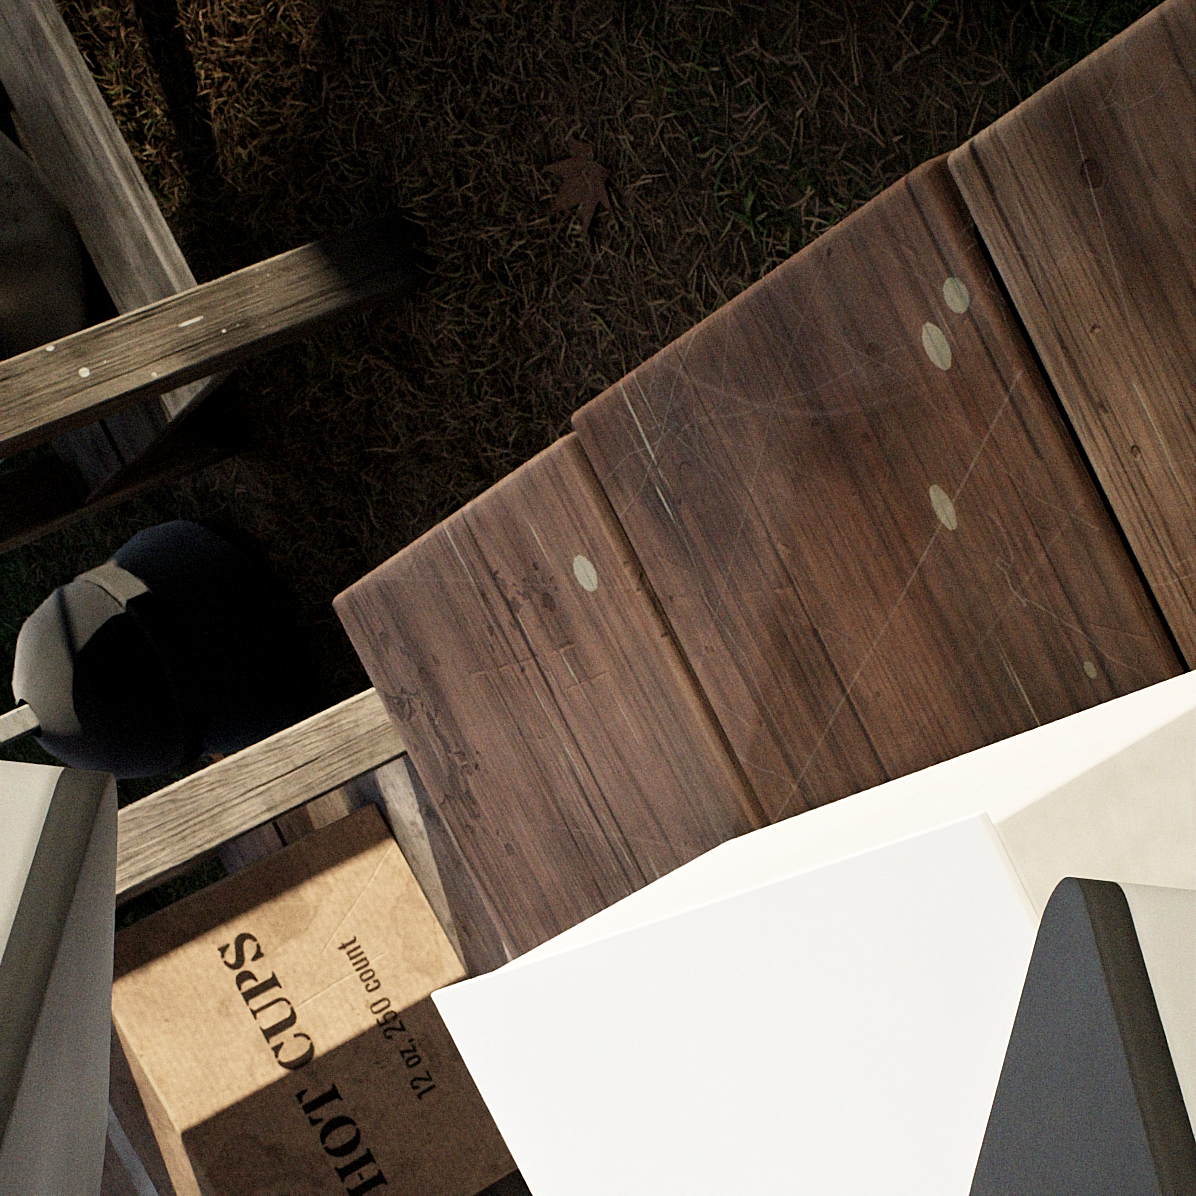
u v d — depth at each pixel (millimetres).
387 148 2297
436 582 645
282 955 2342
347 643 2751
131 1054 2280
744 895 446
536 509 596
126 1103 2347
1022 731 499
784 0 1837
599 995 501
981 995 406
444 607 647
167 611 2772
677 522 557
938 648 508
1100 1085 94
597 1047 510
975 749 512
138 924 2293
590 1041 512
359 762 2221
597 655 603
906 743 528
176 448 2688
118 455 2523
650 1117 506
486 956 2372
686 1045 483
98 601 2774
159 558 2810
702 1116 490
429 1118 2371
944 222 457
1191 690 426
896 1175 447
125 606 2765
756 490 531
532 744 643
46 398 2146
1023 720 497
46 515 2617
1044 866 393
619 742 612
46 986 87
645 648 586
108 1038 107
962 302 462
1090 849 397
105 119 2277
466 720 663
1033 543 474
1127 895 99
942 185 456
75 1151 100
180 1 2459
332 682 2772
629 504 567
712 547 551
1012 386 461
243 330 2232
